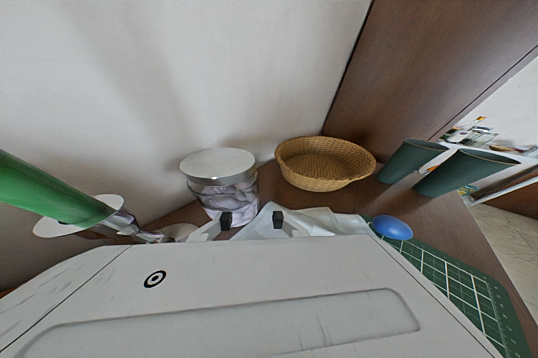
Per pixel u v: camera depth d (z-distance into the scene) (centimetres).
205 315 5.4
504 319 14.2
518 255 93.9
